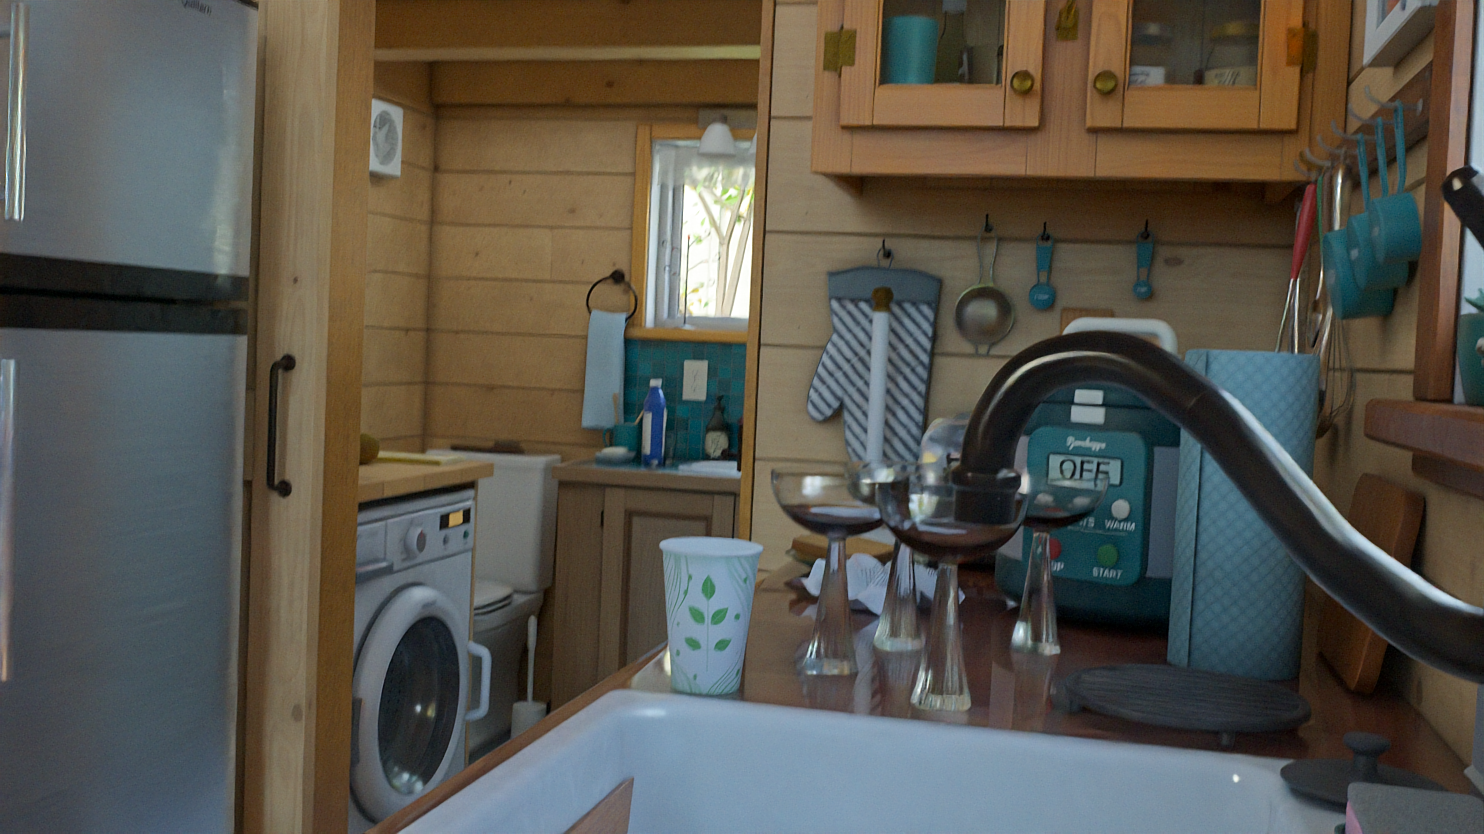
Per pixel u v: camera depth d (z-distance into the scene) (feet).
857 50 5.752
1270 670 3.963
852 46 5.752
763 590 5.090
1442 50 3.586
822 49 5.854
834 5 5.836
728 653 3.549
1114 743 3.129
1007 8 5.612
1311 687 3.913
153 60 6.230
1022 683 3.814
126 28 6.046
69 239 5.785
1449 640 1.607
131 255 6.164
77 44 5.763
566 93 14.140
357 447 7.930
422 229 14.492
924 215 6.755
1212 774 3.025
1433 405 3.242
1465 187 1.555
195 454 6.685
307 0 7.305
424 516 9.215
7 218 5.230
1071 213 6.590
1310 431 3.984
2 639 5.296
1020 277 6.656
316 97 7.309
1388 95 4.589
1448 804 2.351
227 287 6.861
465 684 9.632
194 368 6.642
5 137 5.414
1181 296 6.483
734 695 3.544
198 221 6.609
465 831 2.435
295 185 7.354
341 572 7.833
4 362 5.251
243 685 7.563
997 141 5.695
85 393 5.929
